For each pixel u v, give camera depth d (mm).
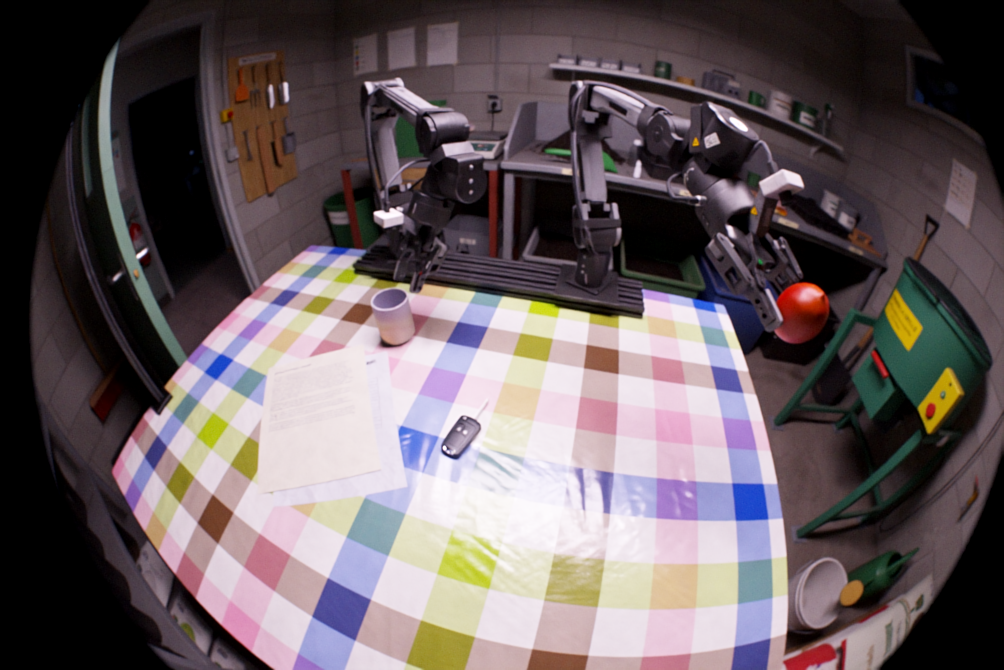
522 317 701
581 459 457
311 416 474
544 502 404
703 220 342
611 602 296
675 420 510
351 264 851
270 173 1530
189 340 1613
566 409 526
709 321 722
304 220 2025
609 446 474
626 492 415
